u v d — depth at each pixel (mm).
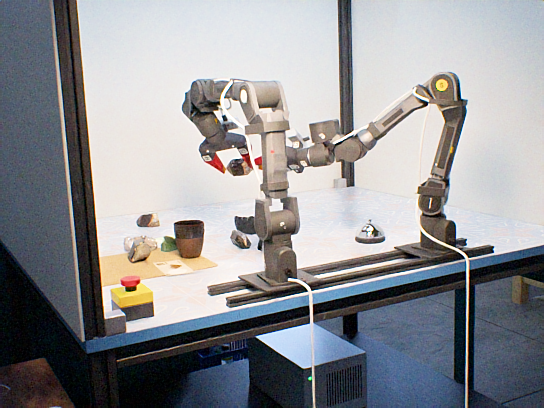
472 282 1771
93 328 1318
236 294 1545
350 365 2268
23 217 1729
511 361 3189
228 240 2050
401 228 2114
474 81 2249
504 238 1944
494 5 2139
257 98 1500
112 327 1328
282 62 2708
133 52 2428
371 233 1936
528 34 2041
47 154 1369
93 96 2385
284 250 1502
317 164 1824
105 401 1362
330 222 2237
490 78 2189
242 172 1923
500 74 2151
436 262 1707
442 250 1720
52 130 1300
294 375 2238
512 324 3640
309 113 2797
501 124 2172
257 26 2636
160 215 2460
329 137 1796
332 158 1829
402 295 1669
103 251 1979
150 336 1365
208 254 1899
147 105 2479
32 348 2493
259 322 1491
